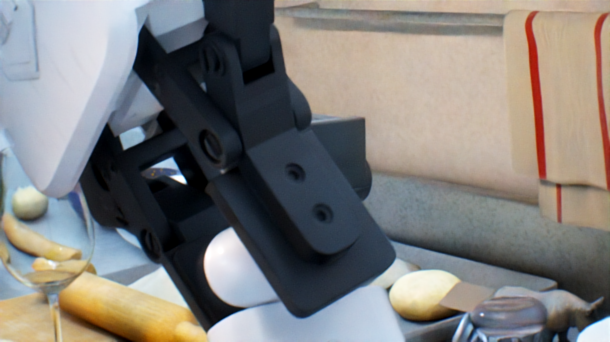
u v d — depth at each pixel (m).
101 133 0.391
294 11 1.790
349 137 0.642
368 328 0.361
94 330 1.453
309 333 0.353
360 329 0.360
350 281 0.344
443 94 1.660
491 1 1.571
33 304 1.570
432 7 1.657
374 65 1.765
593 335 1.126
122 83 0.351
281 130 0.352
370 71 1.773
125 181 0.388
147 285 1.607
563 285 1.487
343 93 1.827
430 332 1.373
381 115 1.765
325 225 0.342
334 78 1.840
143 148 0.394
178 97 0.350
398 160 1.747
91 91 0.353
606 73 1.335
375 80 1.767
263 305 0.353
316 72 1.872
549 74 1.415
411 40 1.697
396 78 1.731
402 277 1.492
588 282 1.456
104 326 1.426
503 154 1.584
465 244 1.615
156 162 0.402
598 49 1.346
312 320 0.356
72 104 0.363
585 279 1.459
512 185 1.578
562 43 1.385
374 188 1.749
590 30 1.355
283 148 0.350
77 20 0.347
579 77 1.376
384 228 1.741
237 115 0.343
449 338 1.403
